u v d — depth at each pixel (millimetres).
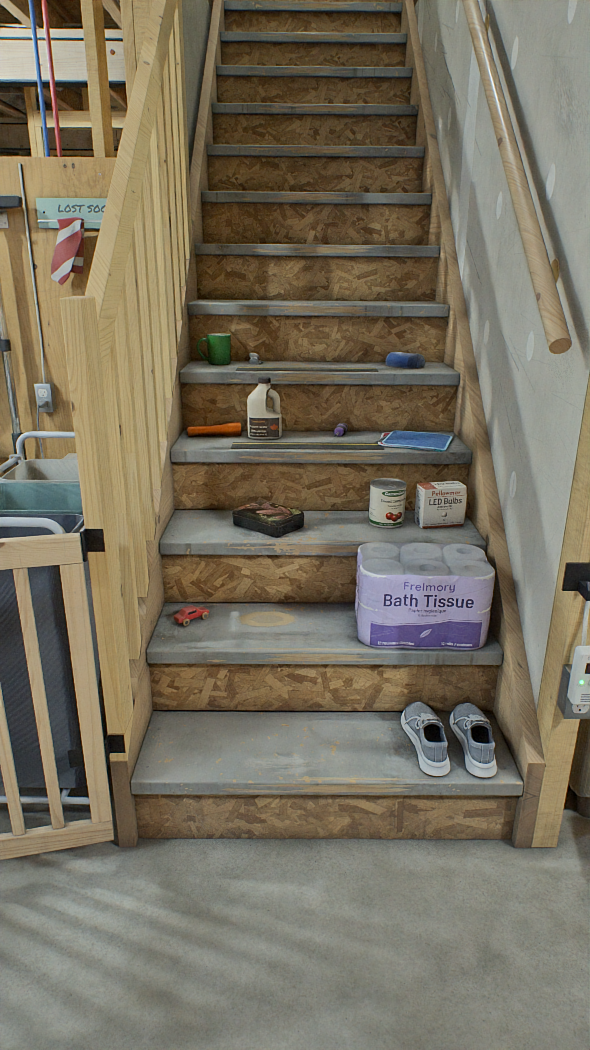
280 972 1337
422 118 2877
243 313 2348
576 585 1373
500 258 1897
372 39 3291
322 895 1502
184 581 1936
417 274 2557
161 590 1913
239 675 1765
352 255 2509
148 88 1708
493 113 1699
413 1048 1210
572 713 1429
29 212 2399
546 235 1549
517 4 1763
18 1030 1232
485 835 1645
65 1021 1248
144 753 1641
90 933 1412
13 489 1857
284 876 1548
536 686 1596
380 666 1757
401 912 1464
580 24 1370
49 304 2508
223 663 1723
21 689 1533
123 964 1350
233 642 1749
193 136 2826
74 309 1190
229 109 2972
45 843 1502
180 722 1753
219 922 1438
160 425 1966
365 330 2395
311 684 1776
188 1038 1222
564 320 1322
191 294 2431
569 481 1411
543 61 1574
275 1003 1281
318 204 2691
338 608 1927
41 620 1470
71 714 1559
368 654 1715
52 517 1624
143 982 1317
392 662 1723
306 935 1412
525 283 1689
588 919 1452
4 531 1639
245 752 1648
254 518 1925
